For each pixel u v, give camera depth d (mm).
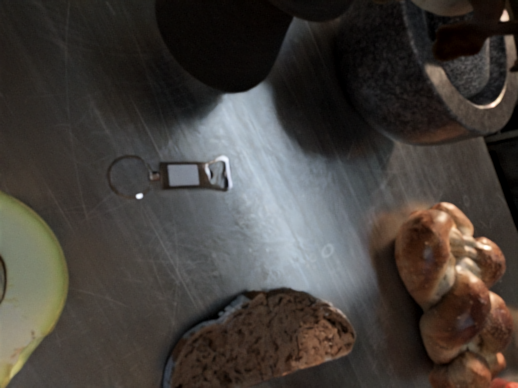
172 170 243
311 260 309
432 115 274
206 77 262
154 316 230
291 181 307
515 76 339
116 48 238
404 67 259
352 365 320
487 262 354
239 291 266
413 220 352
